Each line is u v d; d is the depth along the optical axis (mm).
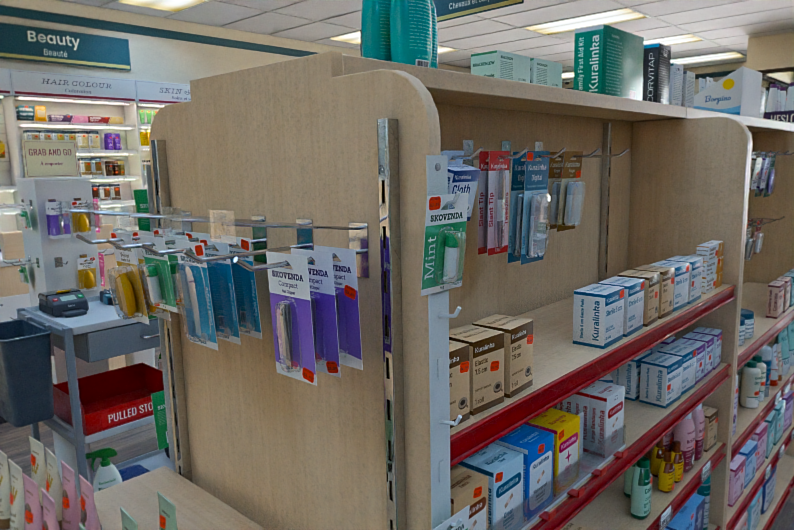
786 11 6385
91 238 2568
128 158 5900
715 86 2206
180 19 6157
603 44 1413
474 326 864
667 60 1810
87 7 5535
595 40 1421
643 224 1737
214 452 1047
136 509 992
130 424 2126
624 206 1732
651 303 1220
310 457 865
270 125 827
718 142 1581
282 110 806
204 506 997
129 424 2124
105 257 3838
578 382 984
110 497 1031
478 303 1252
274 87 811
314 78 757
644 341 1176
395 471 727
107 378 2400
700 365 1496
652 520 1317
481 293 1256
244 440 977
